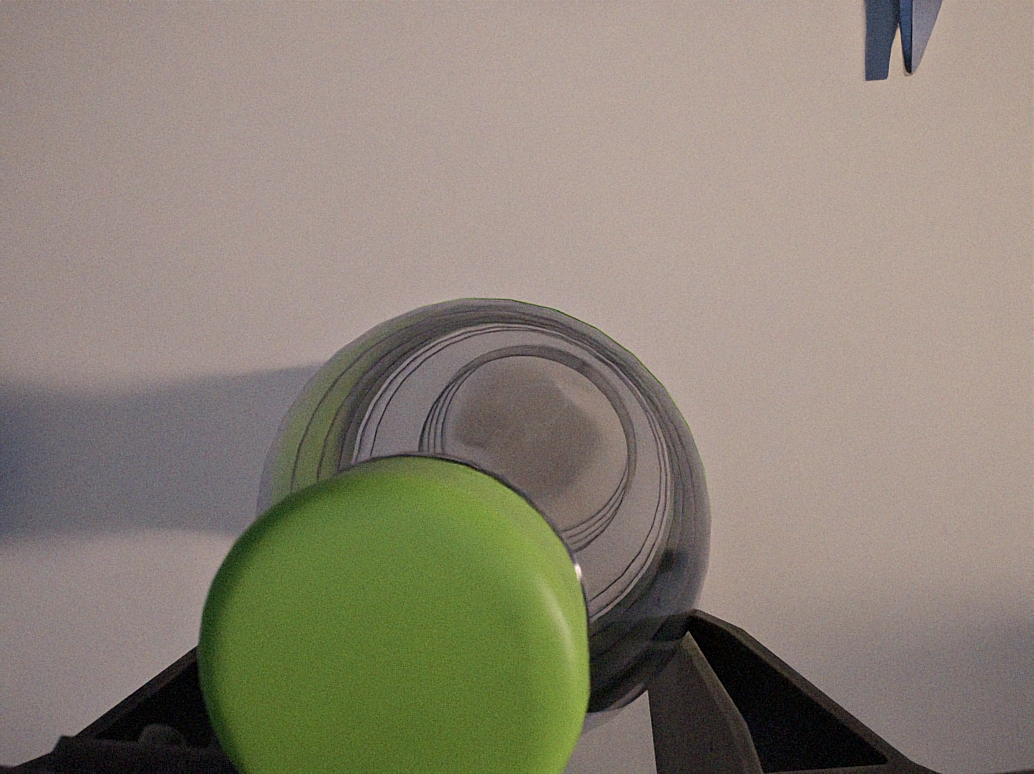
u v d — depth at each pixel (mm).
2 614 269
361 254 254
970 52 235
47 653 266
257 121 259
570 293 247
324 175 256
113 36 265
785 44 241
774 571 241
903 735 236
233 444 259
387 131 254
